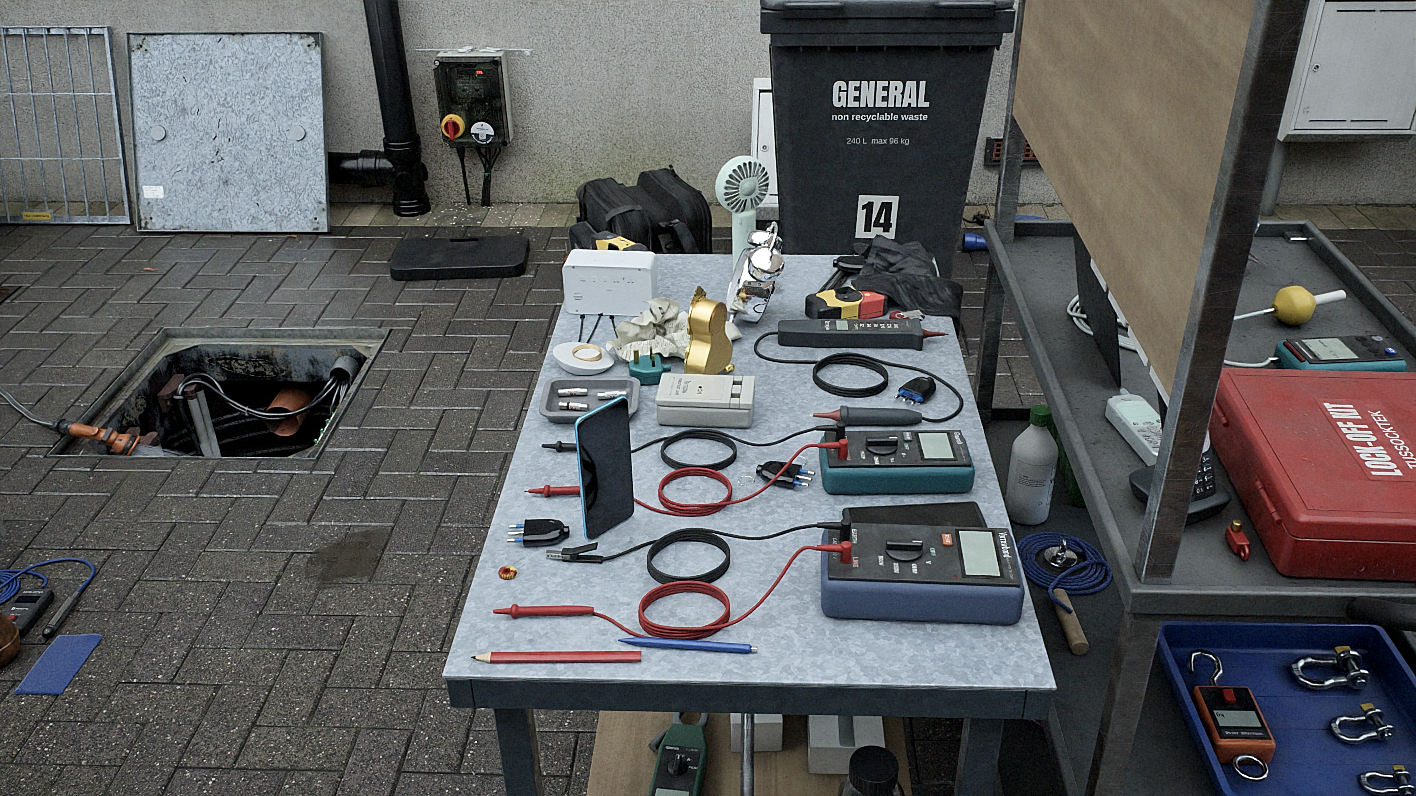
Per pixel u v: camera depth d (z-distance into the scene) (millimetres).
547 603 1270
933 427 1554
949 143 2928
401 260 3841
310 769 2111
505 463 2923
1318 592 1141
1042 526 1844
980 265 3852
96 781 2094
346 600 2492
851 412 1548
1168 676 1551
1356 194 4215
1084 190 1386
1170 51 1097
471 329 3522
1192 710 1455
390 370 3326
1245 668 1572
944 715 1181
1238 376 1390
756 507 1411
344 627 2422
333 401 3482
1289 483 1207
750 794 1386
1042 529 1837
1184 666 1576
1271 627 1585
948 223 3052
